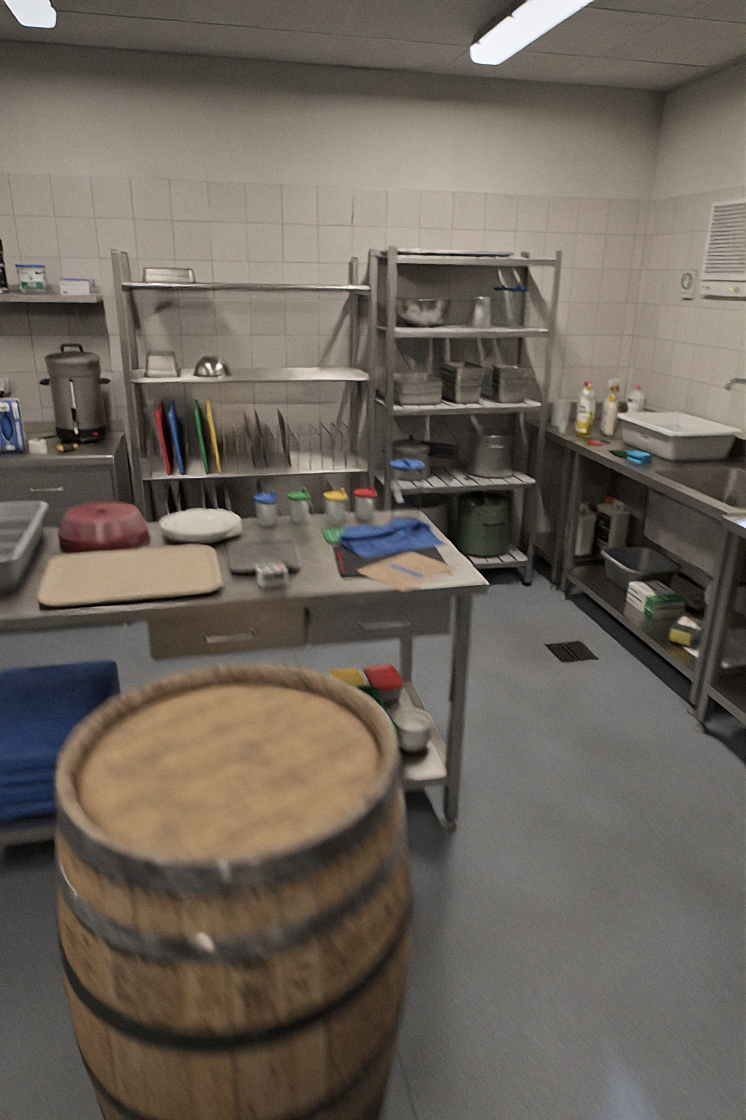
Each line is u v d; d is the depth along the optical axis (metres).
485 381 4.329
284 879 1.123
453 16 2.883
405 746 2.413
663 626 3.464
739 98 3.451
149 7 2.844
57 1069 1.681
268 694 1.583
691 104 3.781
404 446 4.064
